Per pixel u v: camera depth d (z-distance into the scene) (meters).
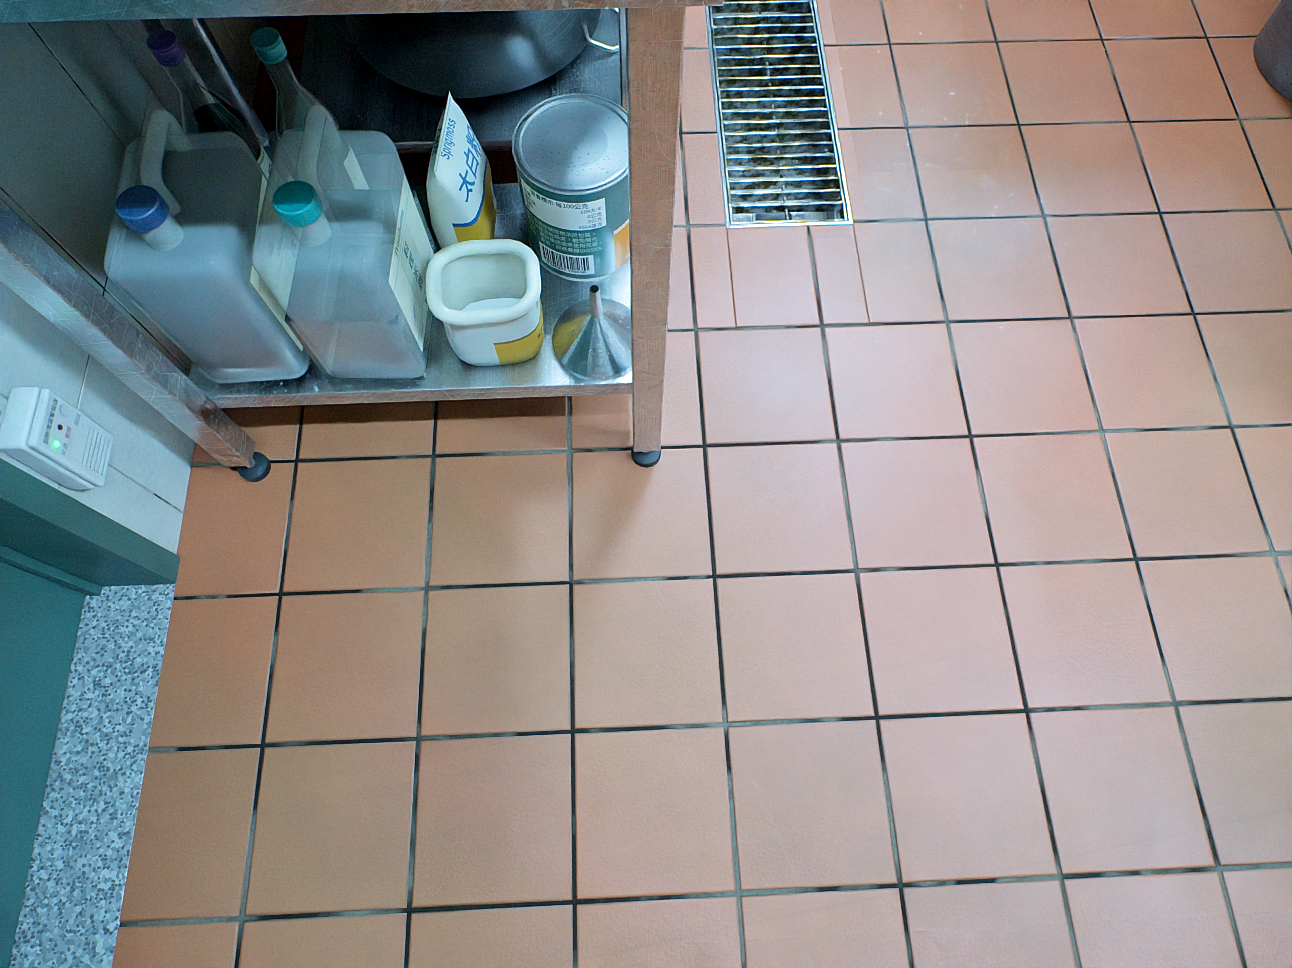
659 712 1.082
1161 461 1.222
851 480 1.205
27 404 0.837
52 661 1.053
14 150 0.869
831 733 1.075
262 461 1.190
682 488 1.199
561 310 1.095
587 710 1.082
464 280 1.040
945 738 1.074
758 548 1.165
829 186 1.424
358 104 1.234
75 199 0.964
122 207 0.793
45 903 0.992
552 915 0.994
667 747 1.066
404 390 1.050
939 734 1.076
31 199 0.891
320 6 0.490
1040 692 1.097
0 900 0.952
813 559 1.160
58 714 1.060
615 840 1.025
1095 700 1.094
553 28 1.213
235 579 1.141
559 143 0.982
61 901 0.993
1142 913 1.002
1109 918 0.999
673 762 1.059
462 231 1.043
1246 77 1.504
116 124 1.049
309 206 0.796
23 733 0.998
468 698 1.086
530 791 1.045
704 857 1.019
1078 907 1.003
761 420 1.239
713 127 1.447
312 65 1.262
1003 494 1.200
